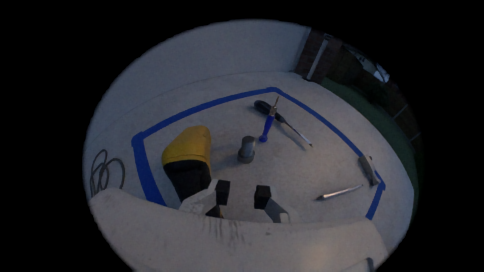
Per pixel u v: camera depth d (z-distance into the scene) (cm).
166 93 33.8
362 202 22.5
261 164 23.8
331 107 41.5
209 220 5.1
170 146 9.8
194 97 32.6
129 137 22.6
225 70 41.8
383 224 19.6
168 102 30.7
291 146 27.0
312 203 21.3
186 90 35.0
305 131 30.2
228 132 26.6
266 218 19.2
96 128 17.9
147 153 21.5
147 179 18.9
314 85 53.5
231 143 25.2
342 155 28.5
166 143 23.3
